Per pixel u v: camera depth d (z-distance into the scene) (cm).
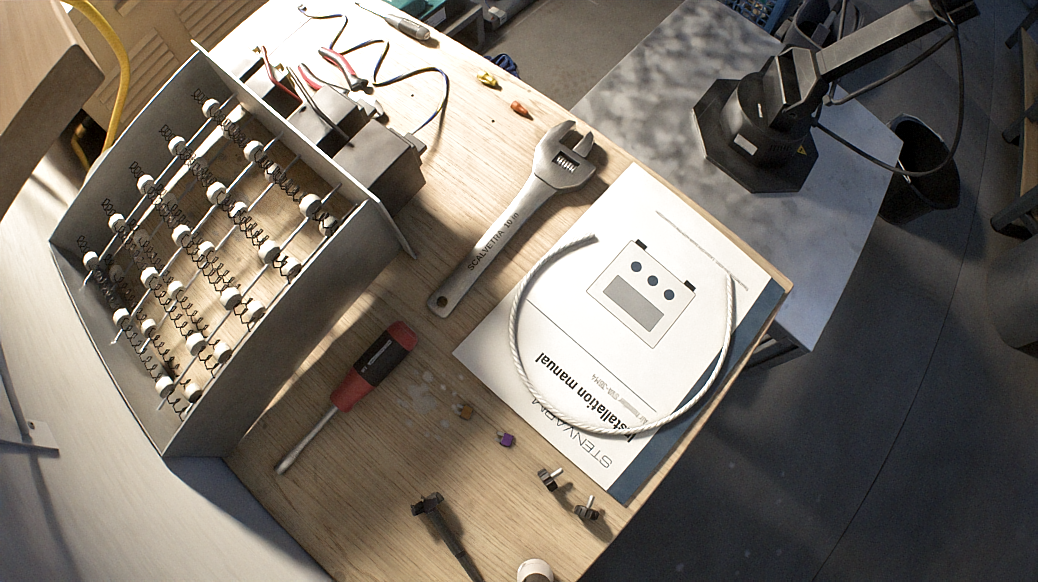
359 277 49.1
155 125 49.0
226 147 58.5
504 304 52.1
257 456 47.8
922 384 132.5
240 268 53.7
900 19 43.9
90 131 109.3
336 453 48.1
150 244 54.8
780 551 120.4
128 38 65.3
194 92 49.4
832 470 126.5
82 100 10.2
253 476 47.2
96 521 22.4
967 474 122.3
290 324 43.4
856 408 131.4
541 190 54.5
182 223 55.5
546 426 48.7
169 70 78.3
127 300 49.3
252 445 48.1
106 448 30.0
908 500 121.8
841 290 67.2
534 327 51.4
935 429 127.9
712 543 122.2
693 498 126.1
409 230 54.7
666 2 175.1
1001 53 184.0
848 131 75.3
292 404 49.5
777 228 69.9
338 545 45.4
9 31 9.8
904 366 134.5
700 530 123.4
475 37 161.5
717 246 53.7
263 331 40.2
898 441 127.7
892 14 45.1
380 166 44.7
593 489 47.1
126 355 43.9
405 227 54.8
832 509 123.0
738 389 134.2
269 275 53.4
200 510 35.8
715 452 129.5
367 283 51.3
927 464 124.8
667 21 81.3
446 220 55.0
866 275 143.3
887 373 134.1
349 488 47.1
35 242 40.3
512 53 166.5
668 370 50.0
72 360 34.0
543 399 49.0
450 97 59.6
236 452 47.9
